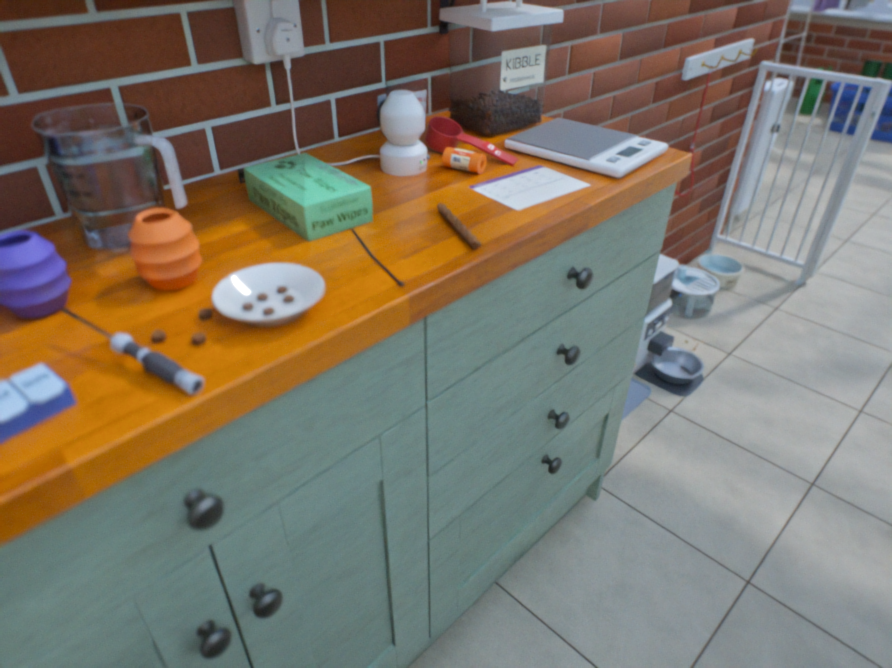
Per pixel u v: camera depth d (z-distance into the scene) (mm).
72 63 745
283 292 638
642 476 1628
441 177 930
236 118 926
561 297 931
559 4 1329
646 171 953
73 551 506
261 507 647
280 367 564
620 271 1044
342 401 669
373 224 795
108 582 545
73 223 795
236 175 935
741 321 2229
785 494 1579
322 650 875
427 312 687
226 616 680
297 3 881
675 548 1447
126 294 653
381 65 1072
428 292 673
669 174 988
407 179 923
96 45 755
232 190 887
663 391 1910
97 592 541
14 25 695
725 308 2300
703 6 1776
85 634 551
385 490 804
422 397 776
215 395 525
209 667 695
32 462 458
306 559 756
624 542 1460
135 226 620
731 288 2419
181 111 859
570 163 961
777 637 1273
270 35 857
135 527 541
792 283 2452
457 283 704
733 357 2053
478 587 1180
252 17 844
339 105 1039
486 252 732
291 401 614
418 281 676
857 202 3113
